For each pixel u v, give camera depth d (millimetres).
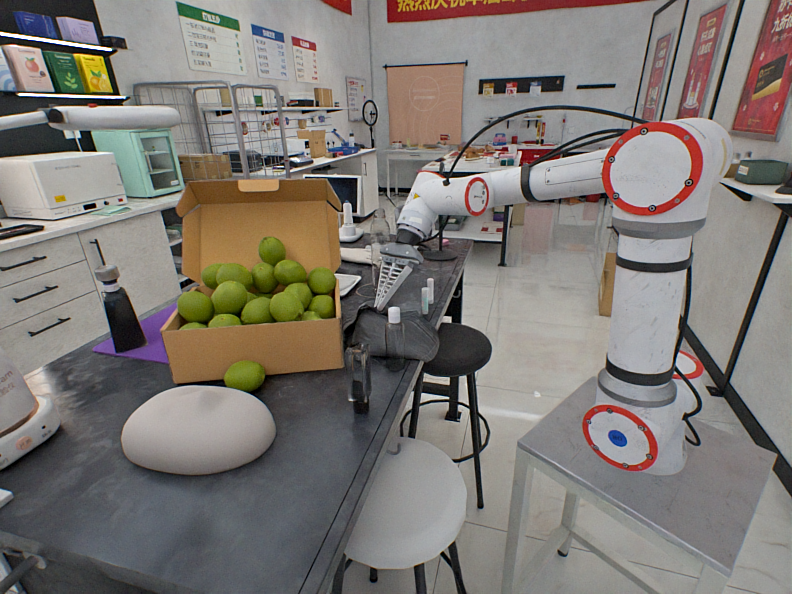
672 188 535
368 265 1395
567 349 2489
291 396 761
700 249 2502
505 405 2033
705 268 2412
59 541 516
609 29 5661
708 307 2329
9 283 1763
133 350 915
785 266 1708
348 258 1413
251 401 664
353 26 5898
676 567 1319
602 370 728
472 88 6374
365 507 834
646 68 4161
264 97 4097
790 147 1758
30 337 1856
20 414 632
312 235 990
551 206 6039
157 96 2943
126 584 578
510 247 4319
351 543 777
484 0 5897
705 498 766
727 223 2212
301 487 577
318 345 810
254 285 898
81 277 2042
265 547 500
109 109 614
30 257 1827
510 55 6077
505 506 1522
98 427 699
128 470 613
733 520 726
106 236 2143
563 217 5429
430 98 6523
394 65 6544
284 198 991
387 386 782
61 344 1983
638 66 5732
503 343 2566
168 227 2710
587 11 5649
